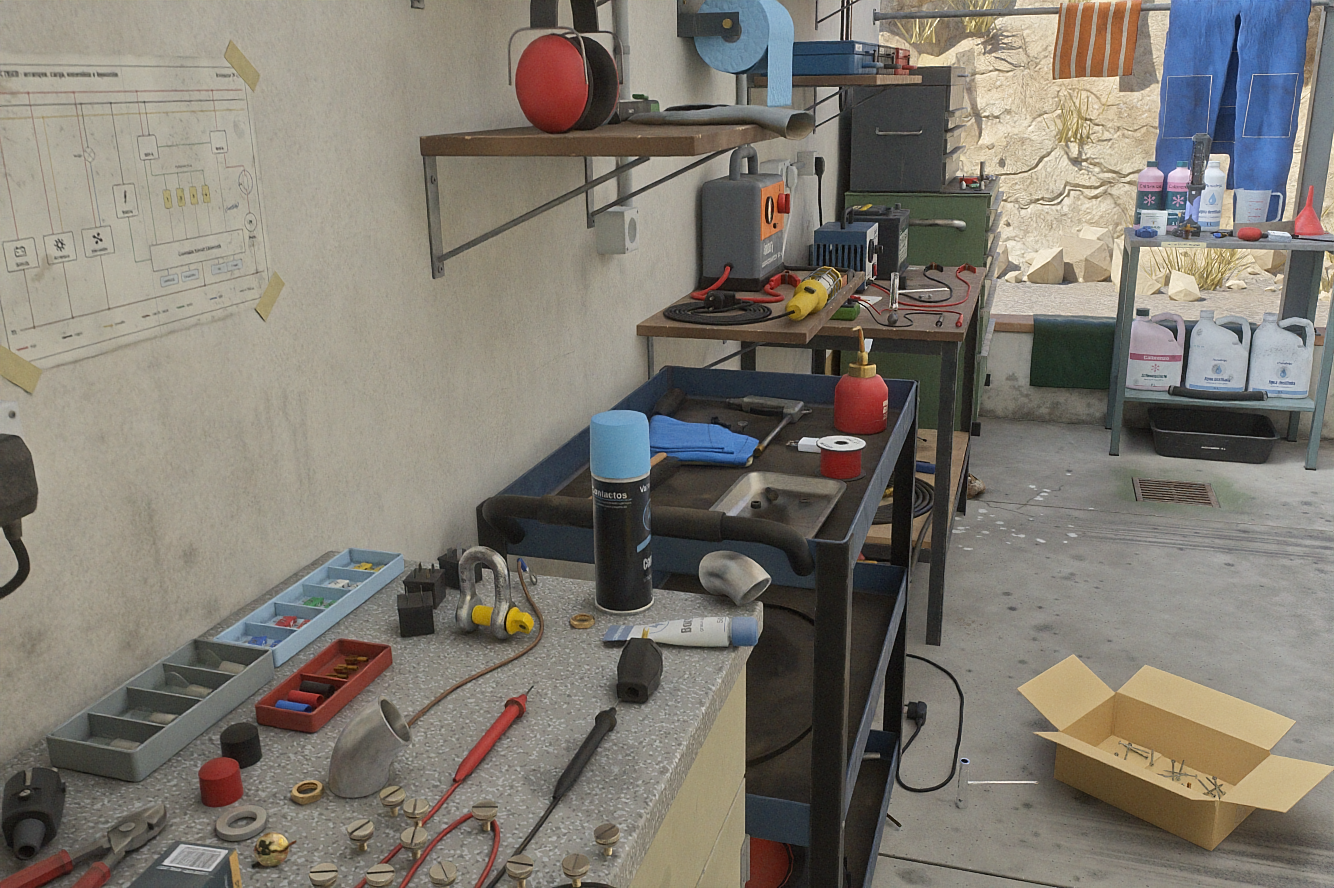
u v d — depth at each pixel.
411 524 1.301
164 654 0.934
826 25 3.450
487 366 1.454
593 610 1.000
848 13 3.452
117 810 0.732
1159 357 4.144
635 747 0.792
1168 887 1.947
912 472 1.883
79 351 0.826
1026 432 4.463
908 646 2.791
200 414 0.954
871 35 4.319
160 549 0.921
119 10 0.839
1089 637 2.821
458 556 1.042
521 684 0.878
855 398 1.749
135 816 0.706
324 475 1.131
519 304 1.531
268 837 0.674
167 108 0.890
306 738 0.810
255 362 1.017
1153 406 4.460
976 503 3.725
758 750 1.529
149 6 0.866
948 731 2.424
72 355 0.820
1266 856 2.020
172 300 0.911
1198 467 4.031
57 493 0.818
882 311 2.795
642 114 1.408
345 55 1.112
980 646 2.785
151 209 0.882
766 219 2.269
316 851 0.689
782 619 1.902
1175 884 1.954
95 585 0.858
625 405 1.791
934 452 3.379
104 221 0.839
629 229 1.816
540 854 0.683
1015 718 2.469
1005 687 2.596
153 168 0.881
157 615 0.923
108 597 0.871
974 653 2.752
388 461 1.243
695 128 1.278
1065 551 3.335
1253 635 2.817
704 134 1.142
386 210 1.202
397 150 1.214
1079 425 4.541
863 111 3.720
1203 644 2.776
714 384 1.973
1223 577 3.145
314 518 1.120
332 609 0.975
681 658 0.913
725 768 0.985
